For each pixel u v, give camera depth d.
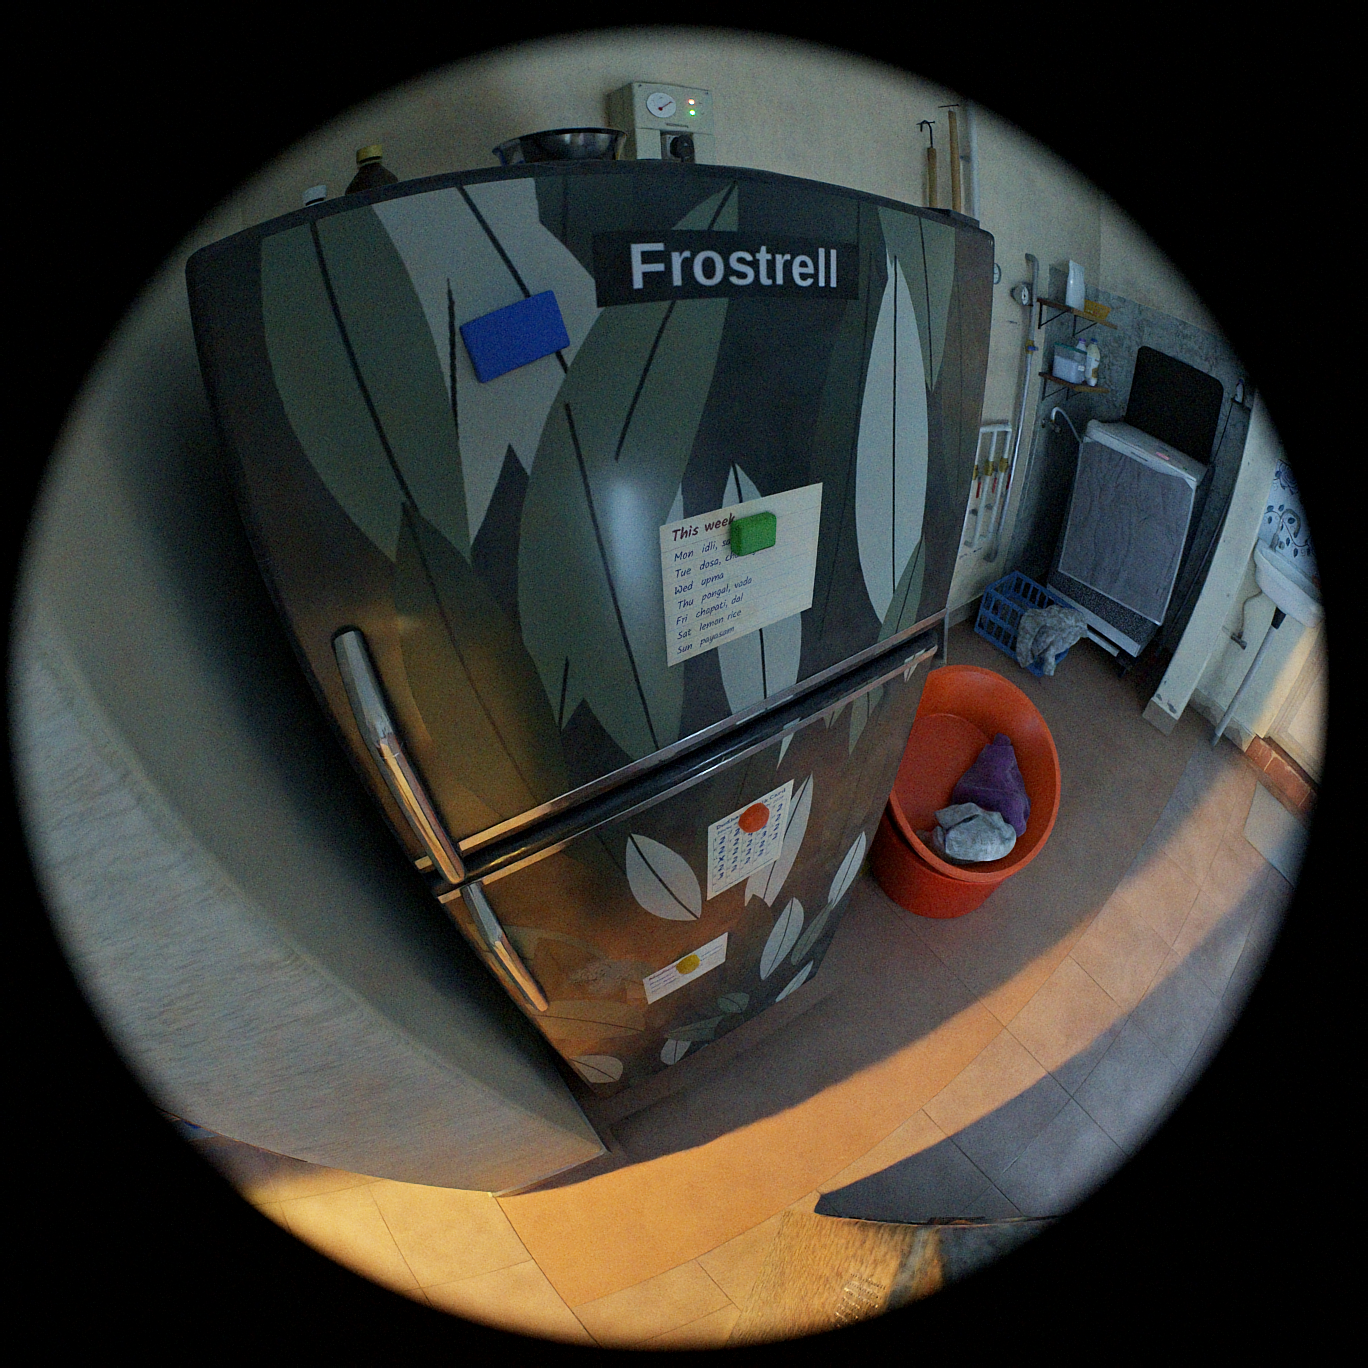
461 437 0.239
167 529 0.227
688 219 0.223
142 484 0.194
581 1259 0.782
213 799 0.207
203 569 0.283
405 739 0.312
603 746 0.402
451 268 0.189
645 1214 0.878
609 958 0.591
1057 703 1.982
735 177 0.217
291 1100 0.297
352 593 0.251
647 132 0.671
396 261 0.175
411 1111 0.396
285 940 0.224
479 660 0.312
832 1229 0.488
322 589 0.241
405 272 0.180
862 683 0.544
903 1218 0.797
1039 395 1.849
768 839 0.618
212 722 0.238
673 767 0.466
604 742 0.400
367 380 0.200
